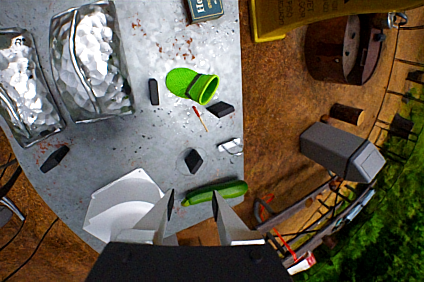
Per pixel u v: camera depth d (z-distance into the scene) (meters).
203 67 0.271
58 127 0.197
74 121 0.208
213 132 0.344
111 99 0.205
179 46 0.238
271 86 1.282
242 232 0.096
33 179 0.214
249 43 1.030
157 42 0.222
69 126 0.217
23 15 0.116
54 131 0.197
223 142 0.369
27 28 0.122
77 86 0.172
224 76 0.295
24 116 0.149
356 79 1.324
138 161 0.298
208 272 0.061
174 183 0.362
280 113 1.477
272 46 1.113
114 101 0.210
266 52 1.116
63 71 0.157
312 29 1.123
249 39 1.016
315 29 1.100
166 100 0.270
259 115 1.371
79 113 0.197
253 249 0.076
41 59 0.156
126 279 0.052
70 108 0.190
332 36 0.995
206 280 0.057
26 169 0.200
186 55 0.249
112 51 0.179
